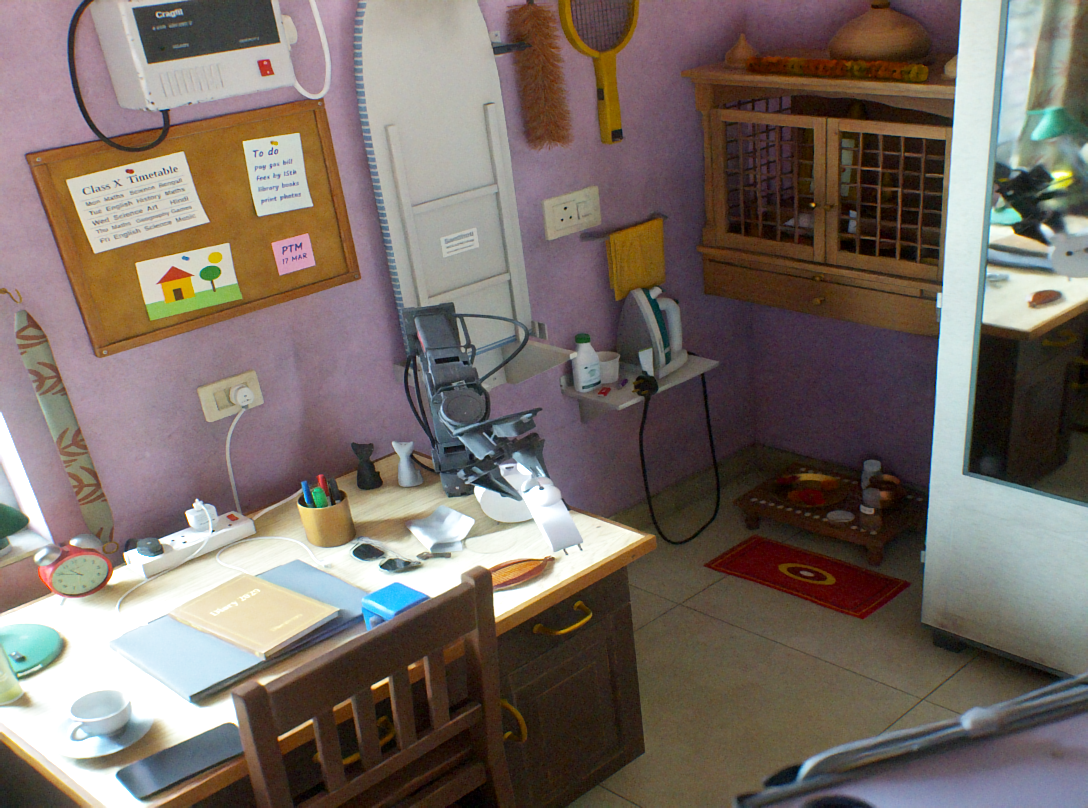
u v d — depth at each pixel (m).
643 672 2.731
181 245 2.121
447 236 2.459
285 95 2.173
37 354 1.984
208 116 2.088
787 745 2.474
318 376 2.425
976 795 1.046
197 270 2.157
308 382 2.414
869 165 2.878
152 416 2.206
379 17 2.188
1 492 2.156
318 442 2.480
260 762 1.566
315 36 2.174
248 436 2.360
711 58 2.890
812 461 3.437
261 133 2.153
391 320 2.503
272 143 2.168
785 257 2.756
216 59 1.955
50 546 2.005
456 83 2.349
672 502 3.360
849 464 3.367
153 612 2.008
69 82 1.914
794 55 2.756
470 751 1.960
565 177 2.699
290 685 1.540
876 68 2.404
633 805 2.348
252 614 1.919
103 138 1.934
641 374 2.898
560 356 2.614
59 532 2.158
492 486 1.931
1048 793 1.042
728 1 2.865
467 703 2.047
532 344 2.662
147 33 1.866
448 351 2.000
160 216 2.075
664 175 2.915
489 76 2.397
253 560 2.141
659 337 2.883
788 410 3.421
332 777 1.696
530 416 1.860
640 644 2.829
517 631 2.011
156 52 1.885
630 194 2.857
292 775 1.773
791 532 3.245
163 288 2.125
